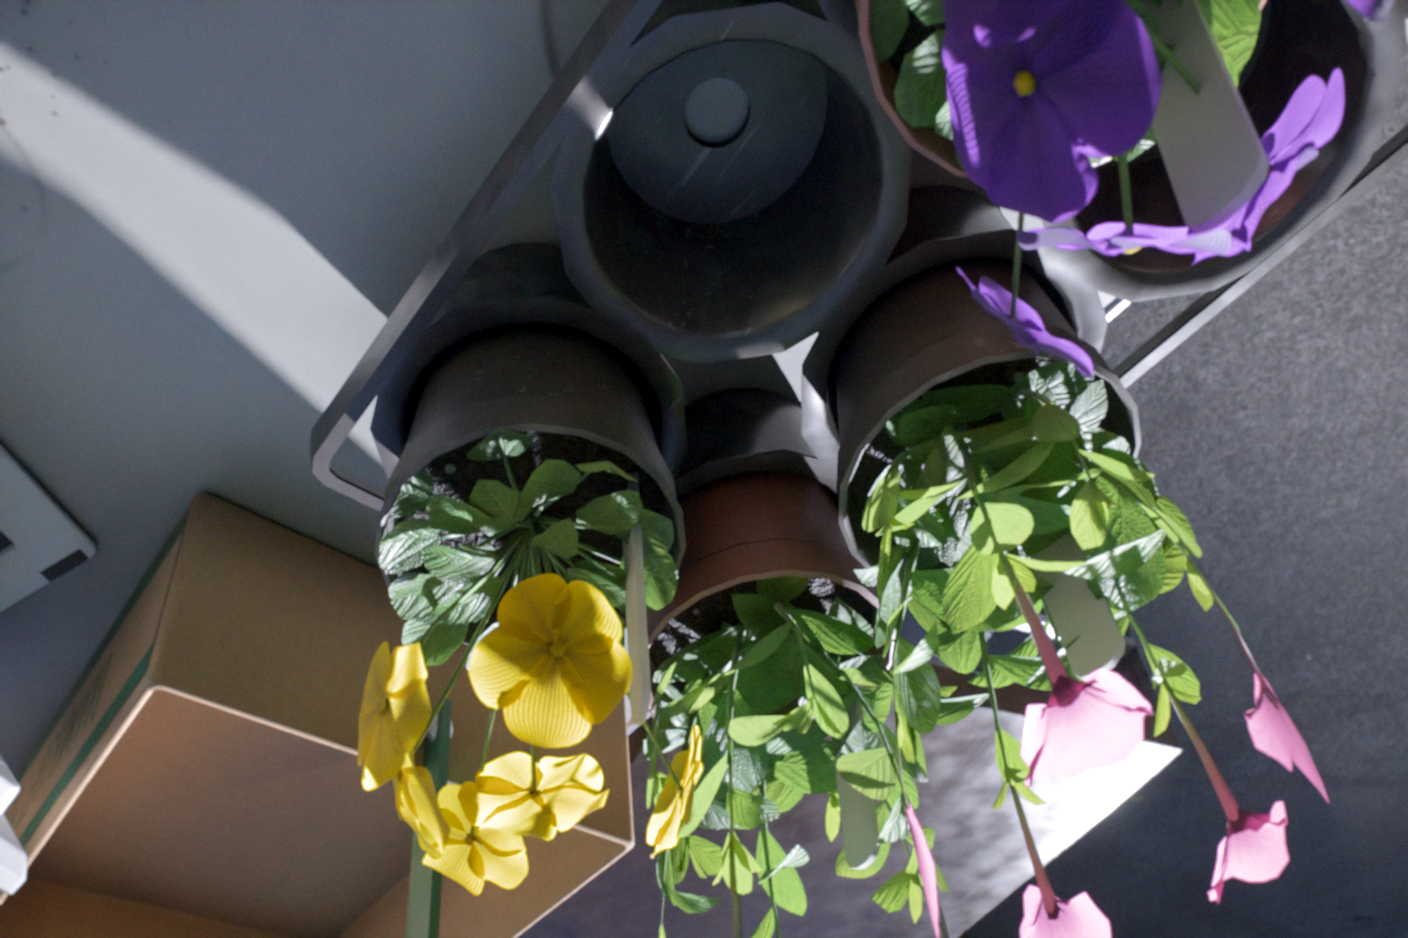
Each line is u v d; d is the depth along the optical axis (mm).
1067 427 266
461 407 294
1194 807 2304
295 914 618
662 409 337
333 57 300
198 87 302
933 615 328
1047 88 177
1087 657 292
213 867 573
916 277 322
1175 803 2281
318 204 330
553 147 274
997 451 289
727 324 323
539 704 244
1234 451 1559
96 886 572
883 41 225
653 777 319
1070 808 1235
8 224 322
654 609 350
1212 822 2362
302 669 388
